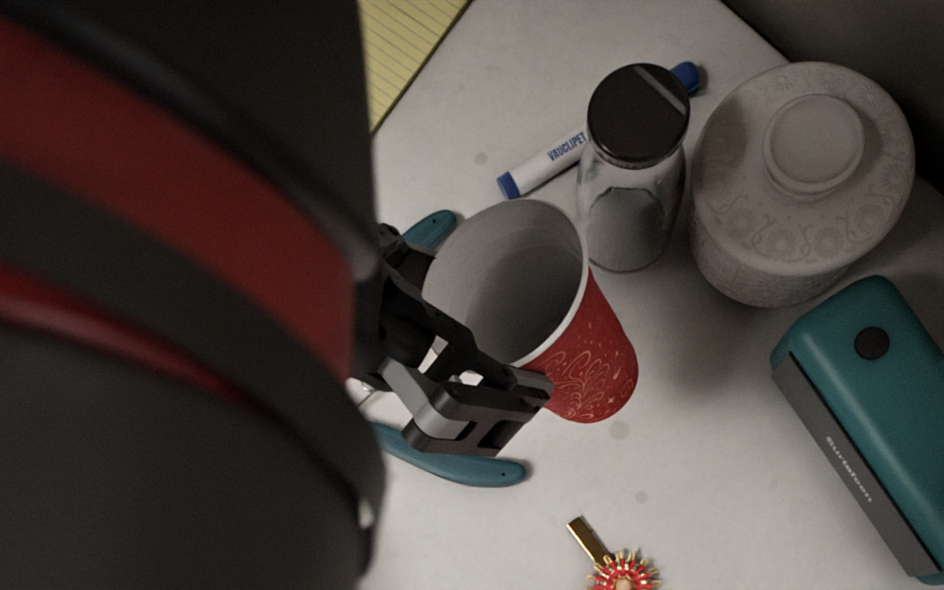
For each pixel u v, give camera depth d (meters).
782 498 0.609
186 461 0.090
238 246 0.102
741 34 0.623
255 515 0.096
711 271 0.599
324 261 0.117
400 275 0.404
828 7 0.567
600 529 0.625
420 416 0.353
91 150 0.091
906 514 0.535
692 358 0.620
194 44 0.097
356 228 0.119
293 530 0.101
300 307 0.110
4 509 0.080
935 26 0.514
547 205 0.423
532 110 0.641
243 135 0.101
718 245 0.545
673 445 0.620
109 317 0.090
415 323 0.375
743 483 0.613
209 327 0.092
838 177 0.503
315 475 0.106
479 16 0.649
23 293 0.086
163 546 0.087
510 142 0.642
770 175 0.519
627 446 0.624
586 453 0.628
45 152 0.089
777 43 0.630
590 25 0.637
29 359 0.082
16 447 0.081
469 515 0.638
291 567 0.101
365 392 0.651
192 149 0.099
